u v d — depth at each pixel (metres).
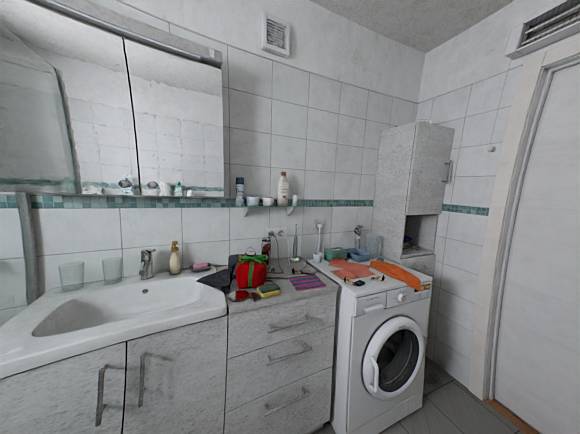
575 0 1.247
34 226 1.032
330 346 1.235
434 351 1.890
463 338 1.699
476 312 1.611
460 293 1.695
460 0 1.441
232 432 1.037
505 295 1.554
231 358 0.985
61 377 0.750
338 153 1.665
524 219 1.462
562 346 1.383
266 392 1.088
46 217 1.041
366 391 1.259
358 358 1.199
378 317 1.229
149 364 0.845
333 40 1.529
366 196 1.848
